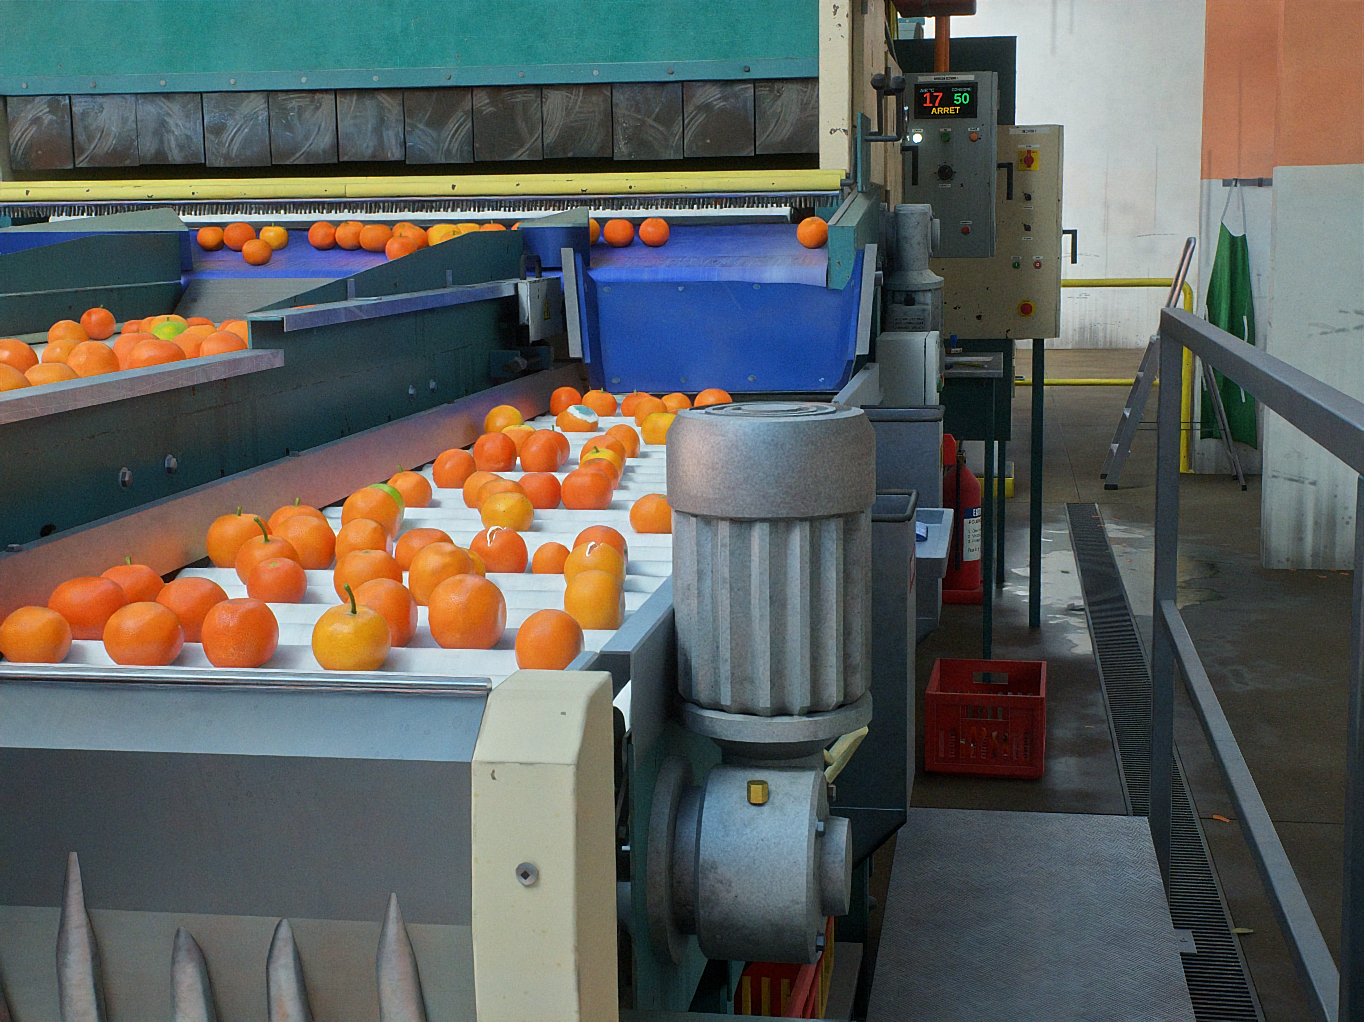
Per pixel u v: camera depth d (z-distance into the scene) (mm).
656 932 1181
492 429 2700
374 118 6052
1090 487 10091
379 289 2604
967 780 4887
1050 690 5800
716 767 1221
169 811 1010
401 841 990
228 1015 1025
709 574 1201
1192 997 3529
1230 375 2503
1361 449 1589
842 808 1823
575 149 6643
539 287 3190
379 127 6226
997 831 3697
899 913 3269
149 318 2775
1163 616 3540
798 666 1189
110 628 1374
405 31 4073
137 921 1018
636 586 1661
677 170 7106
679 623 1227
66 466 1713
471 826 983
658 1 3976
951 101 5817
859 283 3224
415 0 4059
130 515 1667
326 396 2366
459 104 5824
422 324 2753
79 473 1737
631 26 3993
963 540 7111
